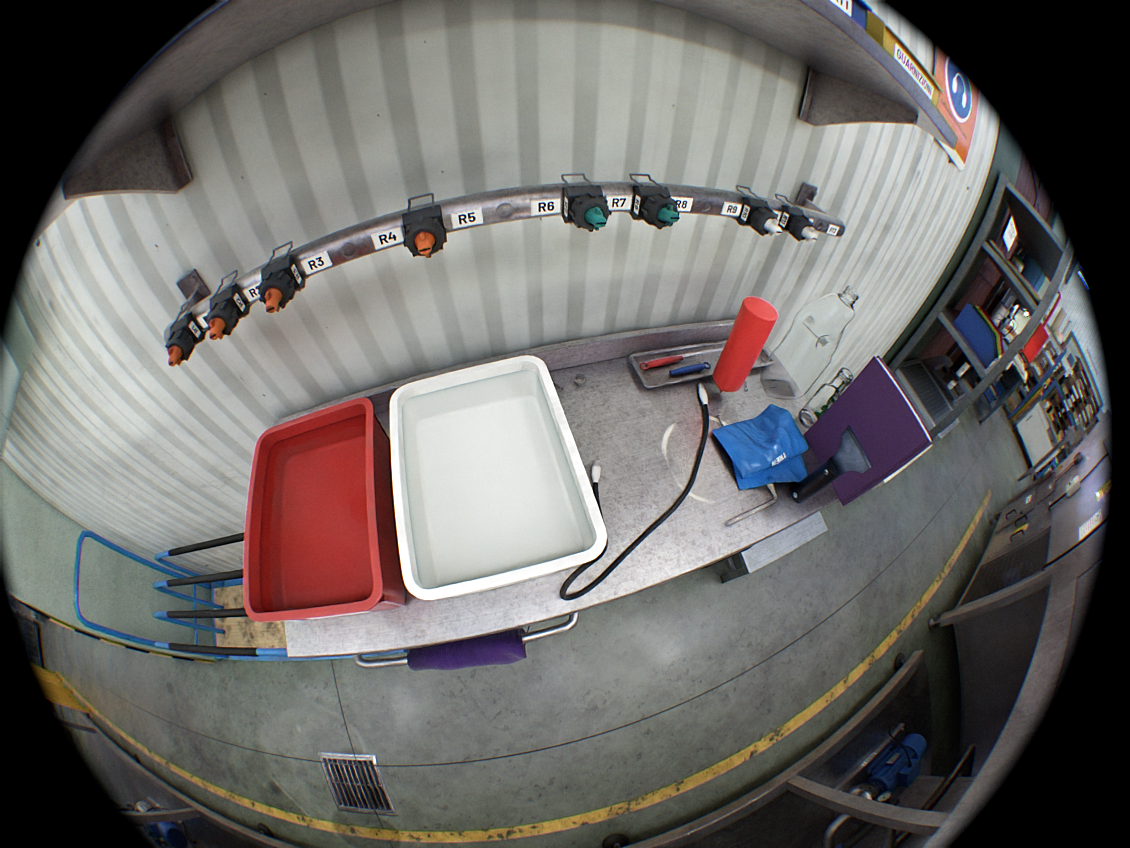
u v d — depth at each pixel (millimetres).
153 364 277
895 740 577
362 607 305
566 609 401
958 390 996
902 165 249
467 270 403
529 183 316
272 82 105
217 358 345
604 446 513
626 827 739
